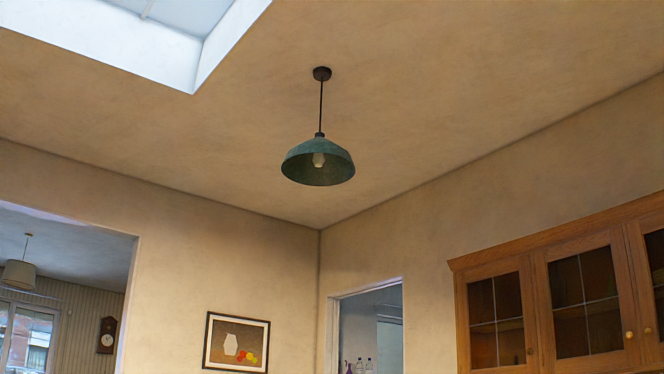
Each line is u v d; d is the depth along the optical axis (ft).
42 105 8.939
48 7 7.377
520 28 6.802
